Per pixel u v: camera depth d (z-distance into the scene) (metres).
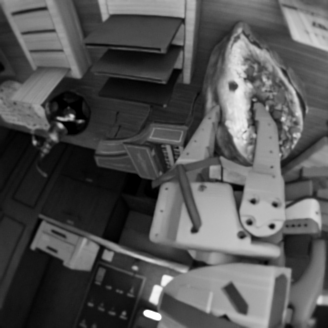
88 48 0.233
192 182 0.105
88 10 0.187
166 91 0.177
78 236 1.461
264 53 0.160
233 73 0.138
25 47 0.211
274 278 0.068
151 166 0.255
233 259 0.093
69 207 1.549
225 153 0.155
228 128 0.140
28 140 1.904
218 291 0.079
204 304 0.080
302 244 0.218
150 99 0.173
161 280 1.641
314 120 0.221
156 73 0.151
